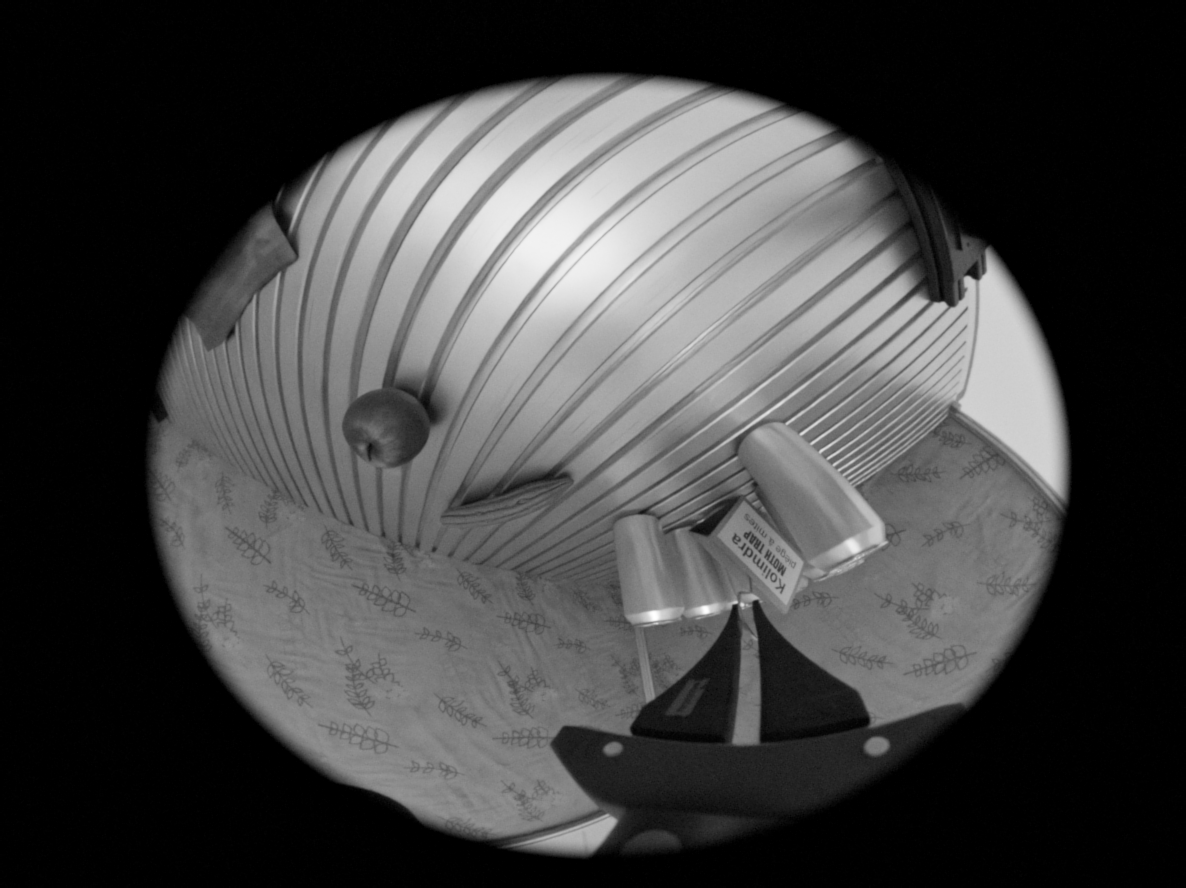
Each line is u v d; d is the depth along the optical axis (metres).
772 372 0.167
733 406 0.189
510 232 0.080
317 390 0.122
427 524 0.300
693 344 0.154
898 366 0.144
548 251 0.092
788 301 0.114
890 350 0.132
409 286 0.090
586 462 0.226
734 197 0.067
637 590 0.222
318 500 0.240
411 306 0.103
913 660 0.106
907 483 0.251
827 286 0.107
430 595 0.328
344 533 0.284
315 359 0.103
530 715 0.248
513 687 0.281
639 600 0.213
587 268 0.102
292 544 0.198
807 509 0.135
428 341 0.122
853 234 0.061
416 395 0.151
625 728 0.294
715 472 0.256
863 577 0.254
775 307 0.119
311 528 0.240
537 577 0.503
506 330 0.134
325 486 0.217
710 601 0.248
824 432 0.223
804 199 0.052
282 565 0.167
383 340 0.112
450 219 0.064
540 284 0.111
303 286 0.058
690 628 0.453
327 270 0.059
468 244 0.080
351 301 0.083
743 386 0.172
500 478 0.234
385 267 0.078
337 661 0.141
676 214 0.076
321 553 0.232
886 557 0.237
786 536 0.220
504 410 0.173
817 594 0.303
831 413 0.197
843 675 0.176
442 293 0.100
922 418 0.207
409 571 0.331
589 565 0.463
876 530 0.096
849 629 0.223
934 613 0.124
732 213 0.071
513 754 0.166
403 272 0.082
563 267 0.108
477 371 0.146
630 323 0.131
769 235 0.081
